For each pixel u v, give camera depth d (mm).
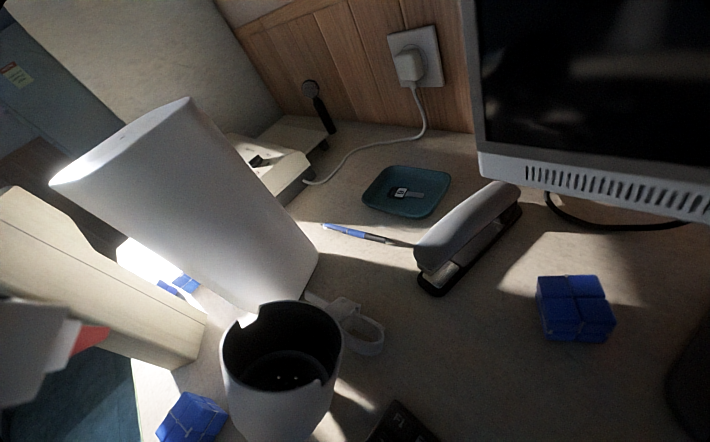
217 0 700
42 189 1502
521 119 180
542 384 212
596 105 147
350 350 289
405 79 421
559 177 193
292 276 334
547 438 192
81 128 1177
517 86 167
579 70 141
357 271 355
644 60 123
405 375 253
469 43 167
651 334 207
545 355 223
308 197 512
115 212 209
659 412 180
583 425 190
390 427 216
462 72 390
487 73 174
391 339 280
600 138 157
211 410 277
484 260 297
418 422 217
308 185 540
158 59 657
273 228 306
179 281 440
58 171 1519
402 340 275
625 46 124
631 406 187
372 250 368
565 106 157
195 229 236
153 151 205
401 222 381
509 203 286
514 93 171
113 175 190
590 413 192
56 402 1528
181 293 470
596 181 178
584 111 153
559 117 164
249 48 748
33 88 1059
